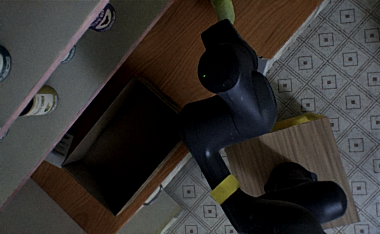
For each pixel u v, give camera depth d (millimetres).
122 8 975
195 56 1255
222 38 765
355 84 1968
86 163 1327
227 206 697
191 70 1258
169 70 1272
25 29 729
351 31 1970
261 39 1214
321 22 1998
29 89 728
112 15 956
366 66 1958
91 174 1293
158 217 1841
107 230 1319
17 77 733
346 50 1975
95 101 1323
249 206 684
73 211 1343
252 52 746
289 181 1167
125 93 1215
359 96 1965
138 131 1290
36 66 725
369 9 1952
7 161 1042
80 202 1337
